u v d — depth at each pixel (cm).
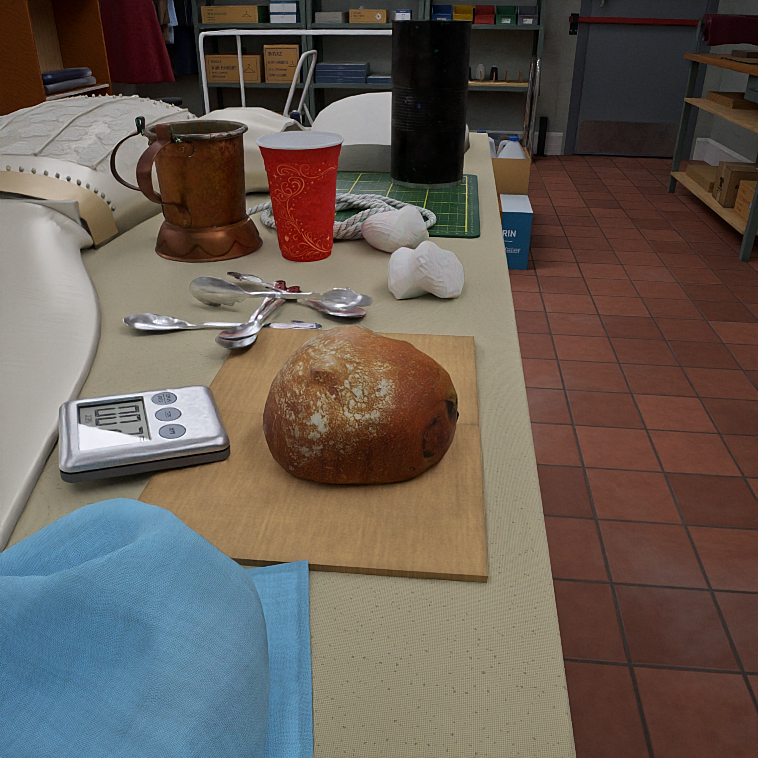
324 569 29.4
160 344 49.1
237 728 20.4
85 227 67.5
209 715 20.0
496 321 52.8
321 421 32.3
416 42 81.2
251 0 531.7
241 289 53.6
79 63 444.3
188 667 21.3
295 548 30.2
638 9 504.5
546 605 27.8
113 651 22.7
